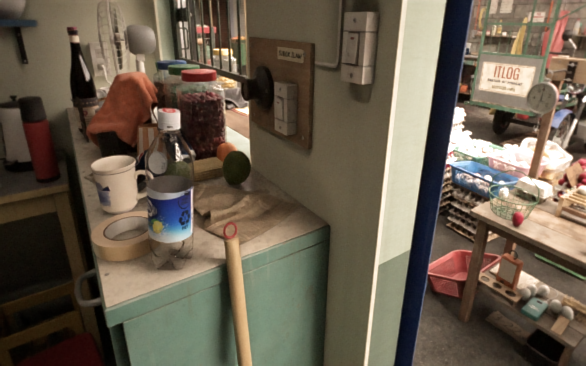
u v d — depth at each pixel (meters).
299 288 0.706
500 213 1.570
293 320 0.723
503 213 1.609
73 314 1.472
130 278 0.545
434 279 1.955
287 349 0.739
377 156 0.565
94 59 1.548
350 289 0.691
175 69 1.030
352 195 0.635
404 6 0.479
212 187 0.825
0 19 1.233
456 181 2.537
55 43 1.482
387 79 0.520
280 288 0.674
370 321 0.663
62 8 1.462
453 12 0.600
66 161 1.514
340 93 0.614
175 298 0.546
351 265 0.675
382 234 0.604
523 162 2.660
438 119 0.661
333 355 0.790
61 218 1.297
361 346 0.693
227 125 1.359
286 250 0.654
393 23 0.494
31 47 1.441
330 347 0.795
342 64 0.557
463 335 1.738
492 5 6.607
